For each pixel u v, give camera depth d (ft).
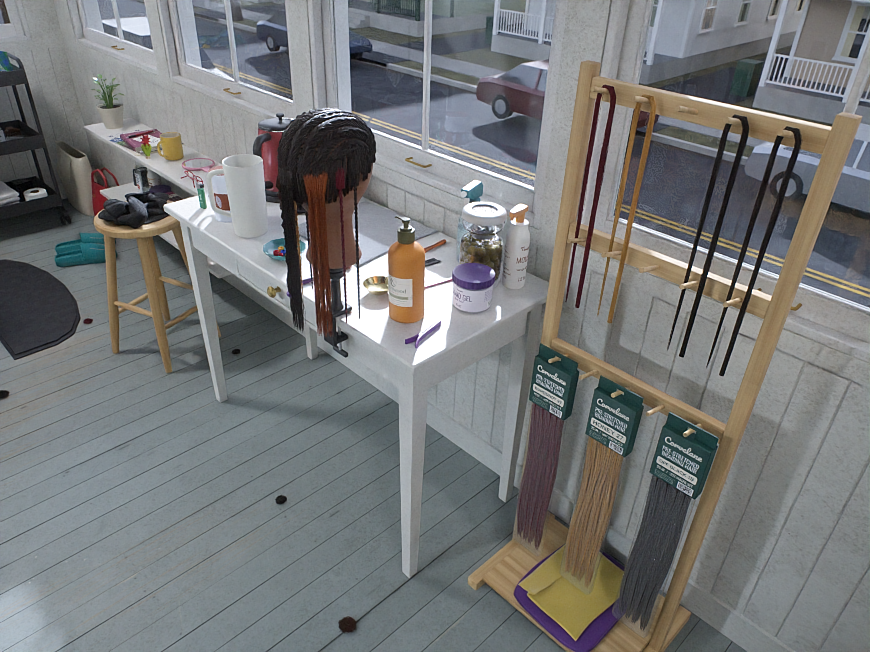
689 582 5.589
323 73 6.904
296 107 7.291
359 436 7.400
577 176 4.204
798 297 4.262
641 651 5.255
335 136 4.051
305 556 6.041
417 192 6.355
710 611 5.533
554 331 4.846
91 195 11.838
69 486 6.654
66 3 10.952
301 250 5.711
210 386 8.060
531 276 5.534
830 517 4.494
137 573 5.837
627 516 5.877
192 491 6.650
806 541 4.690
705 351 4.723
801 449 4.467
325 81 6.970
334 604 5.643
